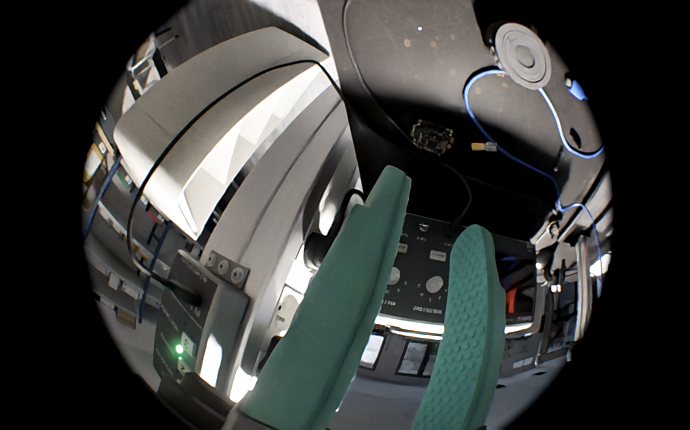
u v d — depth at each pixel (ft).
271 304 0.481
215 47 1.104
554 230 0.550
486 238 0.237
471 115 0.463
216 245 0.559
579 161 0.256
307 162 0.689
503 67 0.232
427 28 0.288
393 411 6.811
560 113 0.218
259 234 0.549
